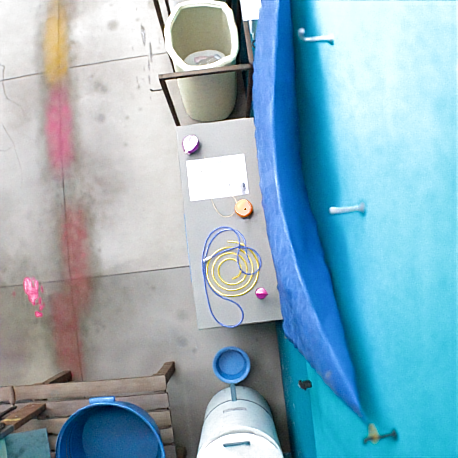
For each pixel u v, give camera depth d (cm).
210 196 170.7
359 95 54.2
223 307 166.3
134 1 245.1
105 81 239.3
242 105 237.5
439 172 36.2
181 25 183.2
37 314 224.8
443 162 35.2
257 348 223.2
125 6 244.7
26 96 238.5
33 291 226.1
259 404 193.1
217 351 223.0
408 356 47.8
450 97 32.4
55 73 240.0
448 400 38.2
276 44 66.3
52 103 237.9
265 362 222.3
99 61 240.7
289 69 78.6
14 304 225.4
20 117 237.1
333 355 59.6
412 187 42.3
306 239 76.1
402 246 46.8
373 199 54.6
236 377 216.9
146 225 230.2
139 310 225.3
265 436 155.1
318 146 81.3
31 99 238.3
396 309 50.5
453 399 37.2
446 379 38.5
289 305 113.0
